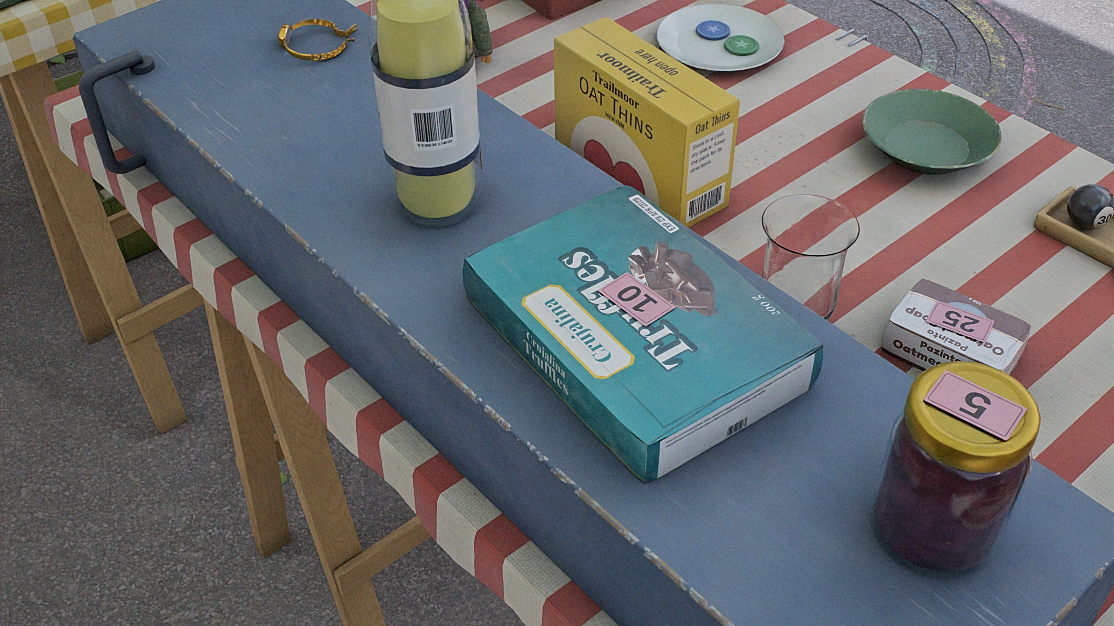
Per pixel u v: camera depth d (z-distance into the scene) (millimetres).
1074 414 858
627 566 686
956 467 582
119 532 1697
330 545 1370
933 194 1045
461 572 1643
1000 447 574
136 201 1073
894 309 940
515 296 759
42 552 1674
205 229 1023
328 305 873
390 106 795
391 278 826
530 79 1185
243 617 1595
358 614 1448
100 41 1060
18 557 1668
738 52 1204
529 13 1279
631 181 1033
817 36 1238
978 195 1043
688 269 775
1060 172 1066
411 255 843
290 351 922
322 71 1018
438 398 790
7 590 1628
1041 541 660
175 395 1815
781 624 625
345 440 903
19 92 1484
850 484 691
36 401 1882
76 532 1698
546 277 771
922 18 2698
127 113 1047
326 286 857
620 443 694
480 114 968
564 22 1264
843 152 1091
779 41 1212
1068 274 967
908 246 995
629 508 681
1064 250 989
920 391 602
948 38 2635
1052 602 632
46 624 1589
